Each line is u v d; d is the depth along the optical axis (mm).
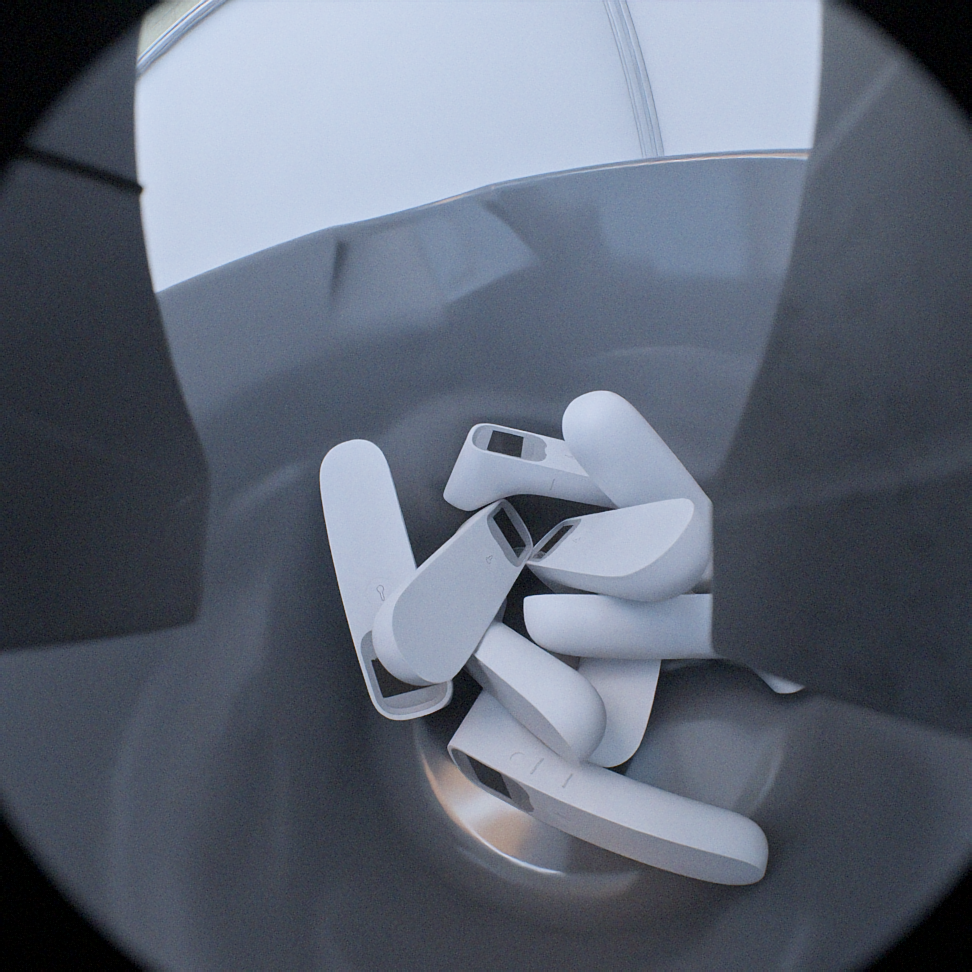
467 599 145
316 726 133
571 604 132
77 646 51
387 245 182
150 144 336
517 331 205
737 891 66
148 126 304
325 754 126
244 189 457
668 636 127
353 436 191
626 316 188
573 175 155
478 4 258
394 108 391
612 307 188
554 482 192
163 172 390
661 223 151
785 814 89
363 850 92
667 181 137
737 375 165
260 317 144
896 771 51
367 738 160
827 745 97
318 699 144
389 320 186
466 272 191
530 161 453
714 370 173
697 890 80
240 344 138
